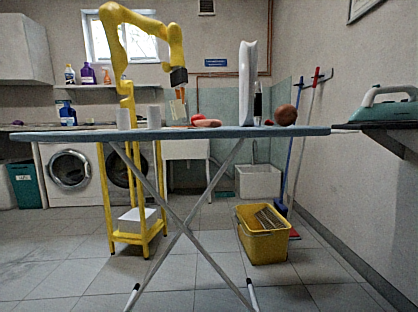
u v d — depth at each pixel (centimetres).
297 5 181.6
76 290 108.0
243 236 136.8
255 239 118.2
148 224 139.3
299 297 100.1
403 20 86.6
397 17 89.2
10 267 128.0
